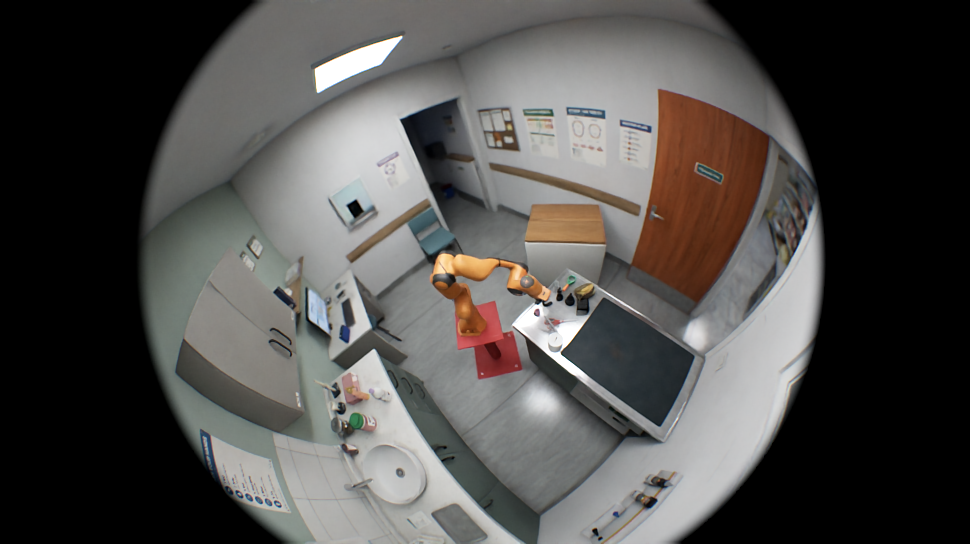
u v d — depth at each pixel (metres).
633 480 0.465
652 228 1.560
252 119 0.559
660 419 0.636
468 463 1.067
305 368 1.169
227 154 0.589
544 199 2.815
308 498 0.272
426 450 0.864
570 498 0.784
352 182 2.078
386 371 1.370
